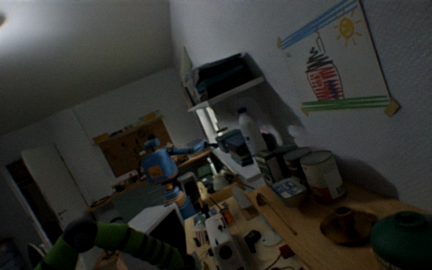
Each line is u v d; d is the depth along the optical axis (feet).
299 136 2.703
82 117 14.737
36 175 11.801
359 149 1.853
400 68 1.272
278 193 2.088
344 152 2.050
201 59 5.961
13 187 14.676
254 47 2.817
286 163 2.270
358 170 1.976
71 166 14.841
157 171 11.477
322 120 2.149
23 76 7.417
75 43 6.742
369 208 1.727
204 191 8.499
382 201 1.740
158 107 15.296
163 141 15.442
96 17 5.886
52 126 14.368
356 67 1.530
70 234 2.444
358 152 1.879
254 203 2.488
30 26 5.164
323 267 1.420
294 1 1.825
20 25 5.021
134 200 13.605
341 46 1.571
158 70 14.738
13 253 14.226
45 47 6.252
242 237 5.522
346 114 1.820
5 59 6.075
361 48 1.433
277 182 2.268
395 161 1.570
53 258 2.375
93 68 9.424
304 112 2.360
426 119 1.265
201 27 4.675
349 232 1.573
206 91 3.200
